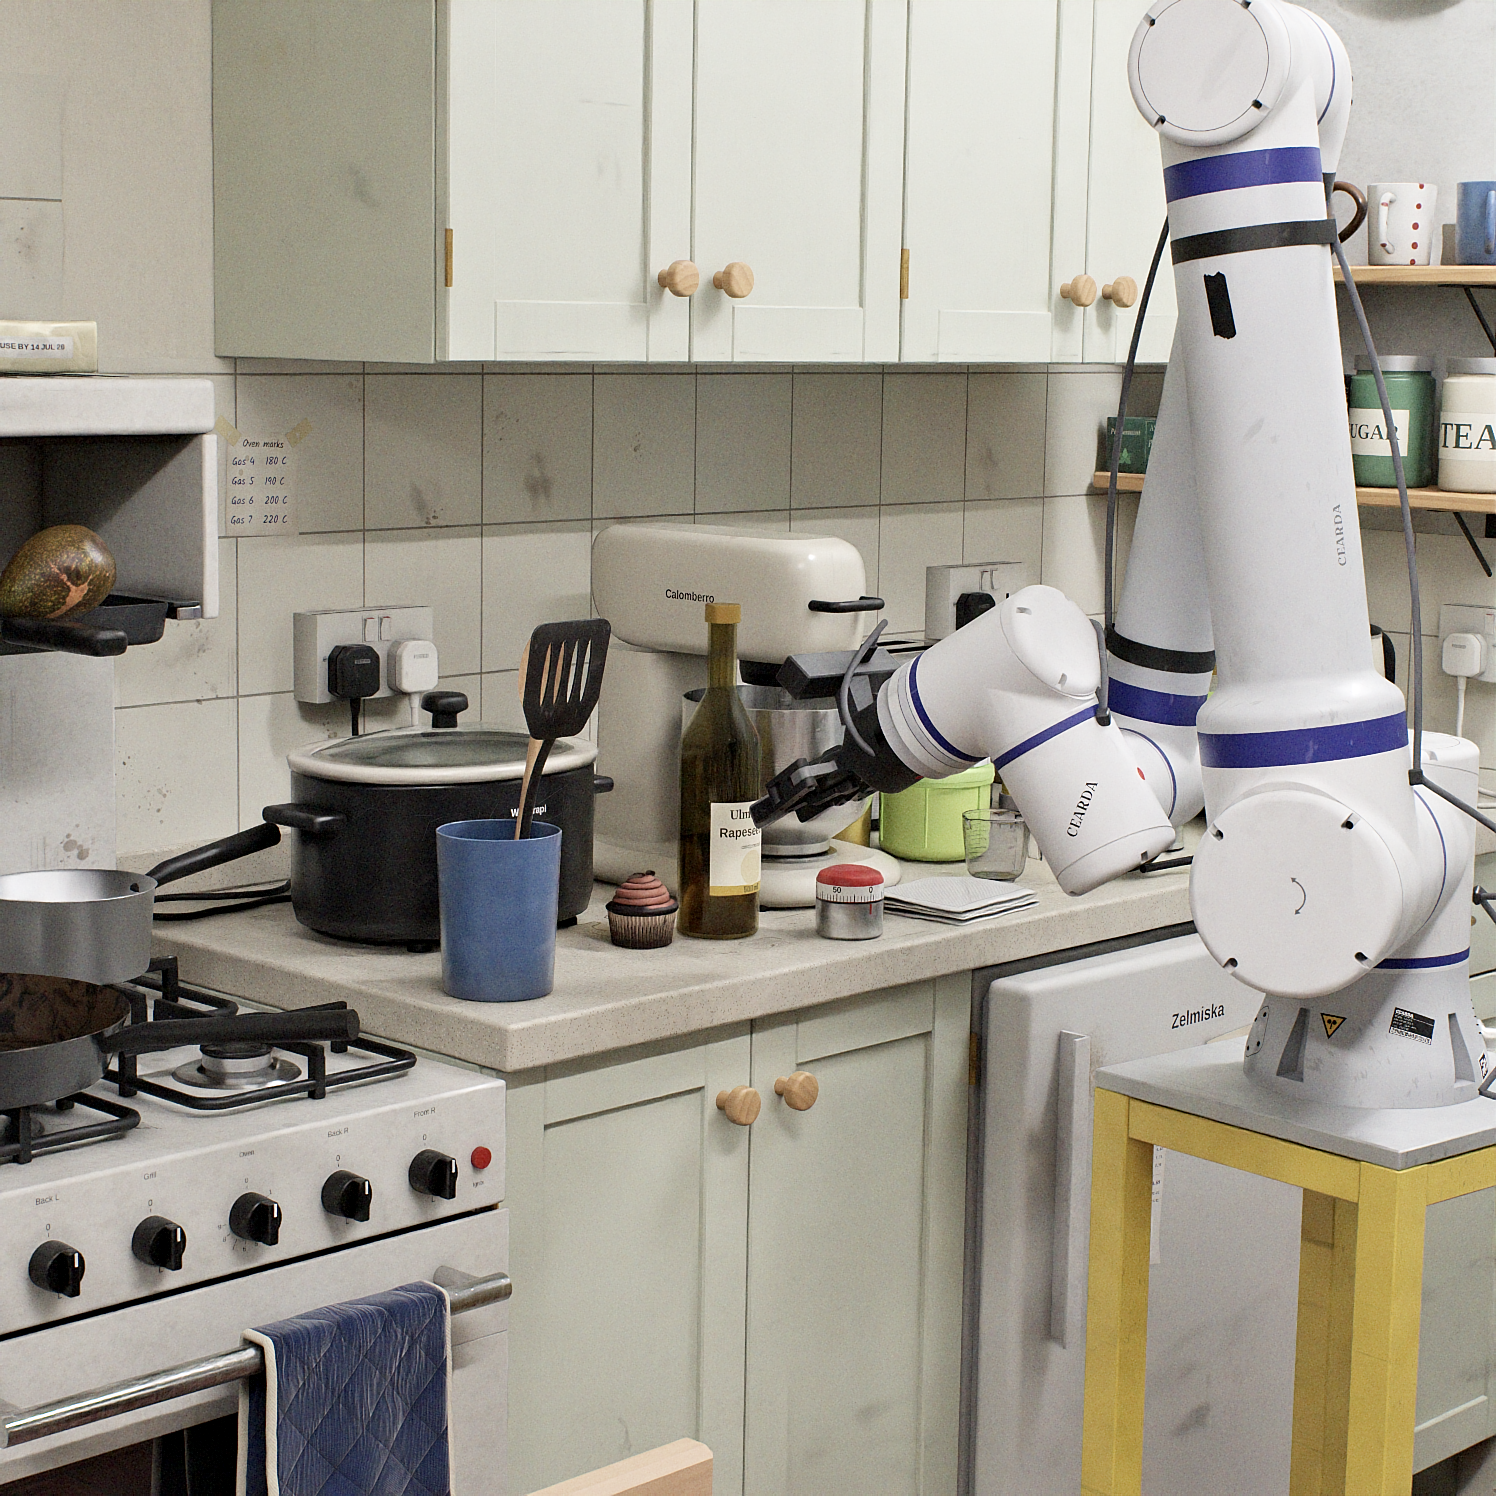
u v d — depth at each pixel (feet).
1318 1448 8.885
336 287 8.841
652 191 9.035
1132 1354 8.239
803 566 9.262
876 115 9.719
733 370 10.922
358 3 8.655
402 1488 7.295
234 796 9.506
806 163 9.540
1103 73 10.547
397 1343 7.234
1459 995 7.935
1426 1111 7.792
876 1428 9.150
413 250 8.583
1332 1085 7.839
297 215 8.939
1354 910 7.168
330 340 8.883
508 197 8.657
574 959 8.544
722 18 9.168
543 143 8.730
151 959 8.443
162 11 9.023
